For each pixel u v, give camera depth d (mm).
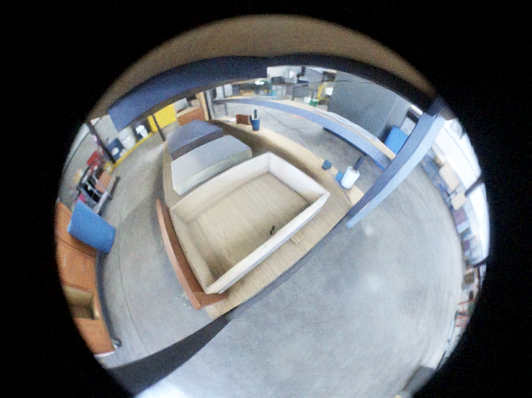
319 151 1114
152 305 447
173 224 322
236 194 520
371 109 666
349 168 585
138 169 1075
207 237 433
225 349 413
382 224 764
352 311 511
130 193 844
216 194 467
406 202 947
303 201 517
